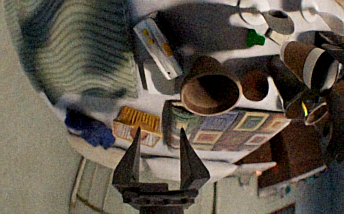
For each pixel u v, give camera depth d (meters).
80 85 0.348
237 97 0.221
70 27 0.203
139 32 0.166
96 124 0.523
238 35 0.218
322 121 1.276
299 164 0.730
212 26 0.215
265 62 0.249
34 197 0.346
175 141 0.489
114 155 0.746
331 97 0.078
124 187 0.114
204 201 0.989
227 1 0.171
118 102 0.434
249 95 0.255
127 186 0.117
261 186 1.008
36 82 0.332
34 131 0.497
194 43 0.250
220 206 0.950
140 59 0.298
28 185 0.335
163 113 0.451
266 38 0.205
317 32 0.129
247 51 0.241
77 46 0.244
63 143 0.813
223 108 0.255
